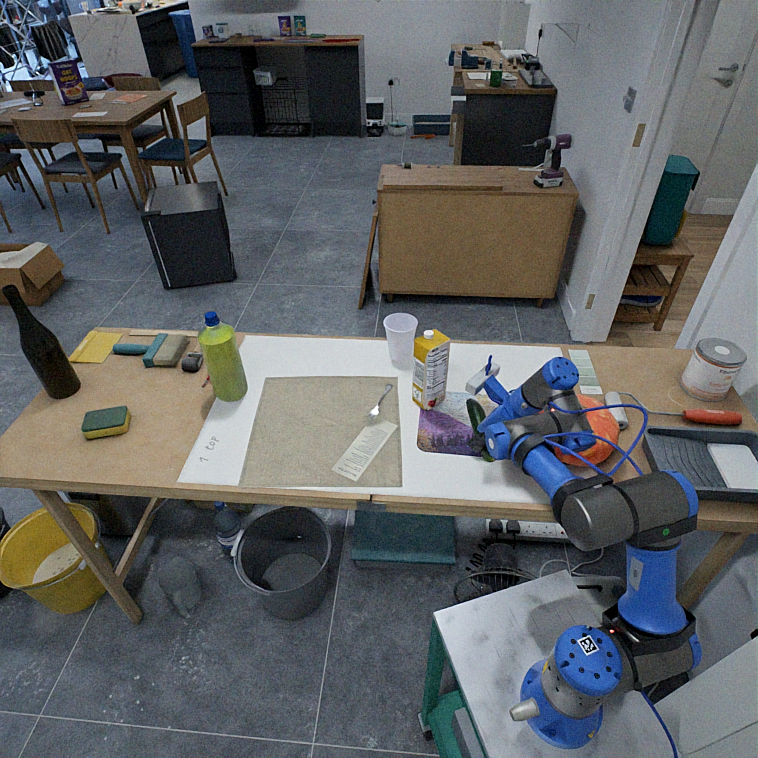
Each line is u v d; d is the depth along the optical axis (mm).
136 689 1510
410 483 1084
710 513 1017
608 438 1061
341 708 1467
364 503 1061
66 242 3764
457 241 2746
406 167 2816
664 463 1068
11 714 1463
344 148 5319
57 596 1582
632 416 1223
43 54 5680
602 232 2373
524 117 3483
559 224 2638
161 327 2919
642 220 2309
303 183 4583
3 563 1568
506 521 1891
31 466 1133
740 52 3295
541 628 942
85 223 4012
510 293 2926
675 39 1851
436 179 2625
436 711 1266
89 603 1691
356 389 1308
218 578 1771
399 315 1379
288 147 5373
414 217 2678
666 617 720
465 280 2896
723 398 1261
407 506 1058
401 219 2691
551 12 3613
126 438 1193
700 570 1216
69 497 1757
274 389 1313
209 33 5338
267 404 1271
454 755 1197
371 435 1186
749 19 3179
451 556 1724
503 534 1851
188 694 1499
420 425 1209
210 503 1957
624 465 1112
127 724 1442
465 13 5217
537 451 801
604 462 1119
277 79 5485
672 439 1125
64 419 1243
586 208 2665
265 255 3558
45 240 3795
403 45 5445
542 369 912
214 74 5285
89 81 7506
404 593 1722
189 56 7941
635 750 798
